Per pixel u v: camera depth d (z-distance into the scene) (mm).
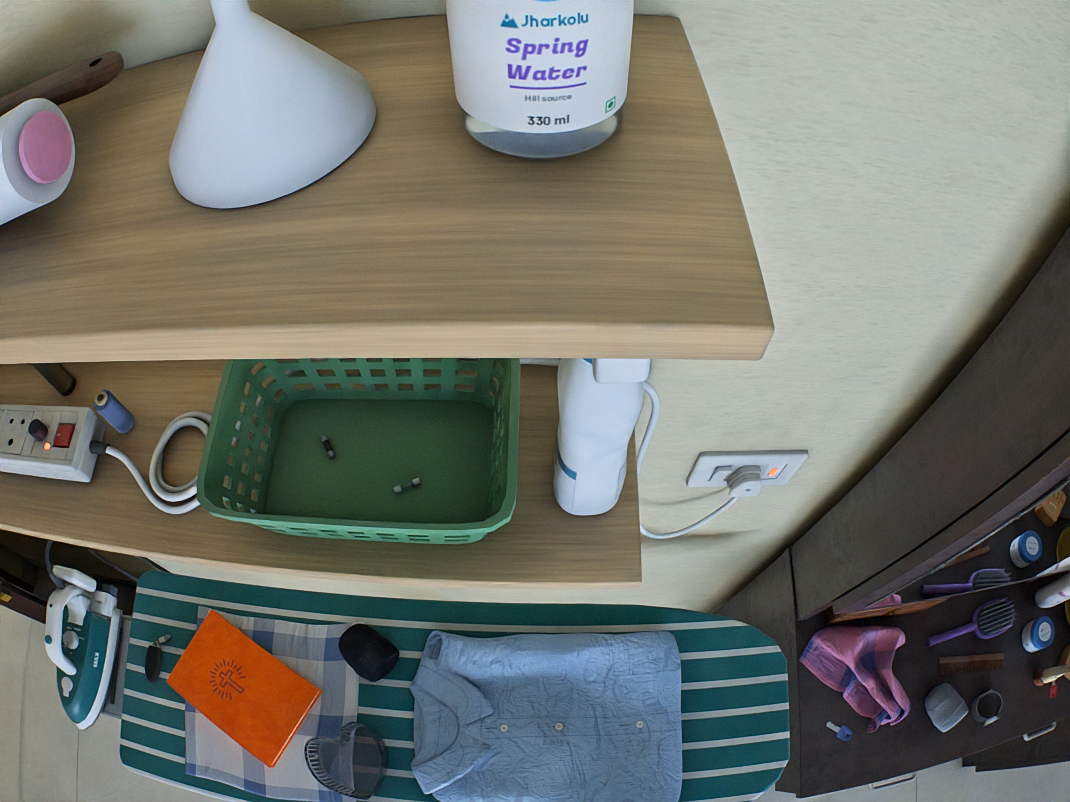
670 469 760
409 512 470
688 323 186
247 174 209
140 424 515
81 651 795
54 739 1409
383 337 192
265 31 195
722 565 1138
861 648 868
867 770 782
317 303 193
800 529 969
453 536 433
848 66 297
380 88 253
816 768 796
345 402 519
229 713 793
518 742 757
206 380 537
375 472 487
